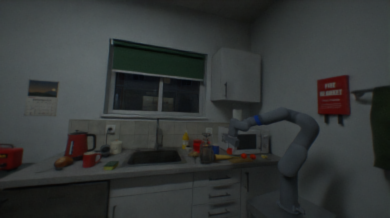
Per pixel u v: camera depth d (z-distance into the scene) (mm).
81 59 1414
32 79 1292
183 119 1675
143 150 1423
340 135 980
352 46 946
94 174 873
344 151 954
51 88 1328
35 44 1315
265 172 1281
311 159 1151
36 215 783
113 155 1239
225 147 1524
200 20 1814
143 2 1621
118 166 1008
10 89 1247
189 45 1751
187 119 1689
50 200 805
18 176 808
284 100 1429
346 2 991
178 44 1711
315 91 1152
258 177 1256
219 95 1530
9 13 1275
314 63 1172
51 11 1366
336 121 1006
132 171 936
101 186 879
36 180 792
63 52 1374
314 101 1155
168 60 1725
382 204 784
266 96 1668
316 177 1108
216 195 1134
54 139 1315
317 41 1160
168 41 1678
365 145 861
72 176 840
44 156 1287
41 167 938
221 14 1871
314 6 1200
